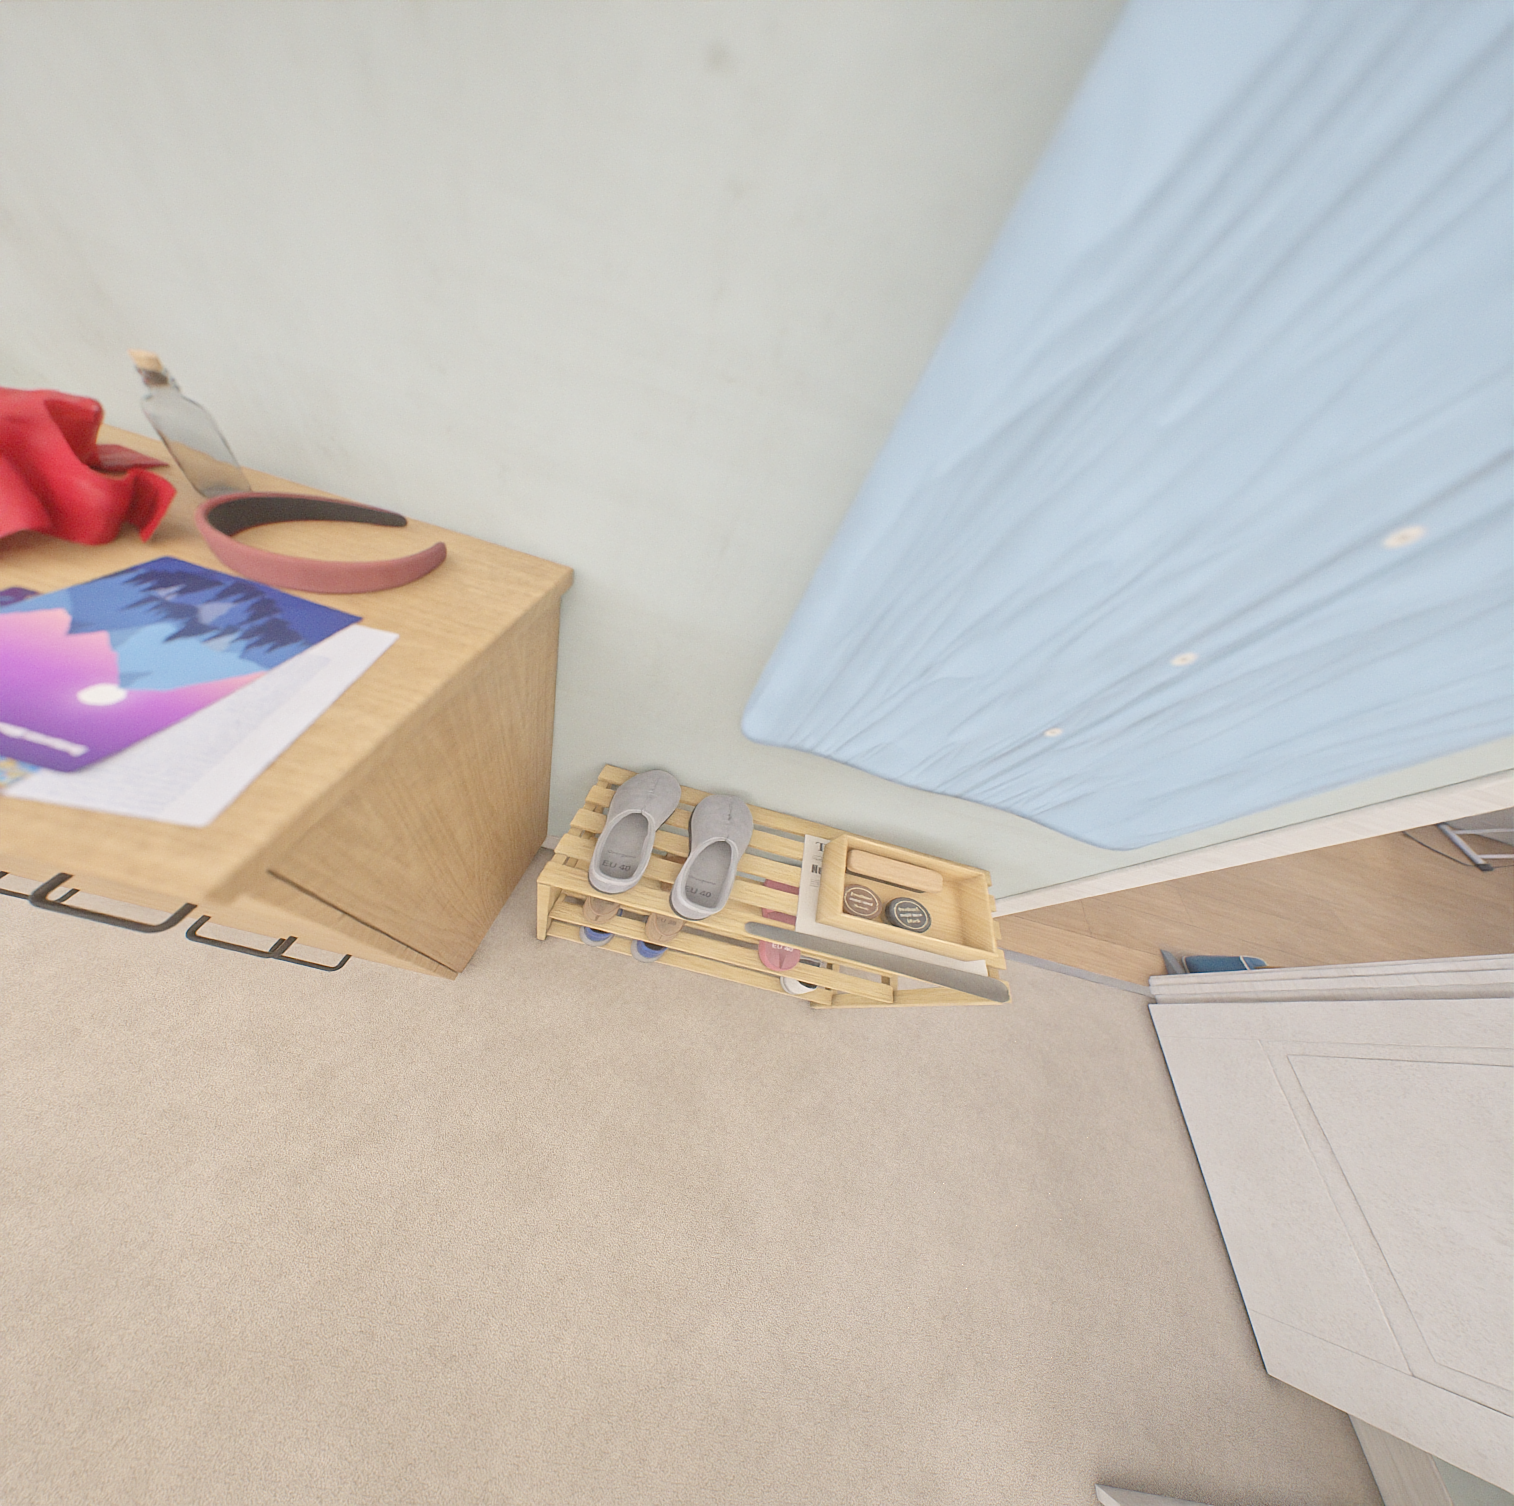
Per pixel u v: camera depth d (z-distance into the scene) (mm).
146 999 849
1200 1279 955
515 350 319
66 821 213
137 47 241
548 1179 823
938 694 351
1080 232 147
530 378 331
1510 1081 803
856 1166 940
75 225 309
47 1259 653
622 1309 748
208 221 294
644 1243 801
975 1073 1110
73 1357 611
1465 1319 743
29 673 251
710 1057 1002
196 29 232
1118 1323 881
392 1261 724
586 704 652
